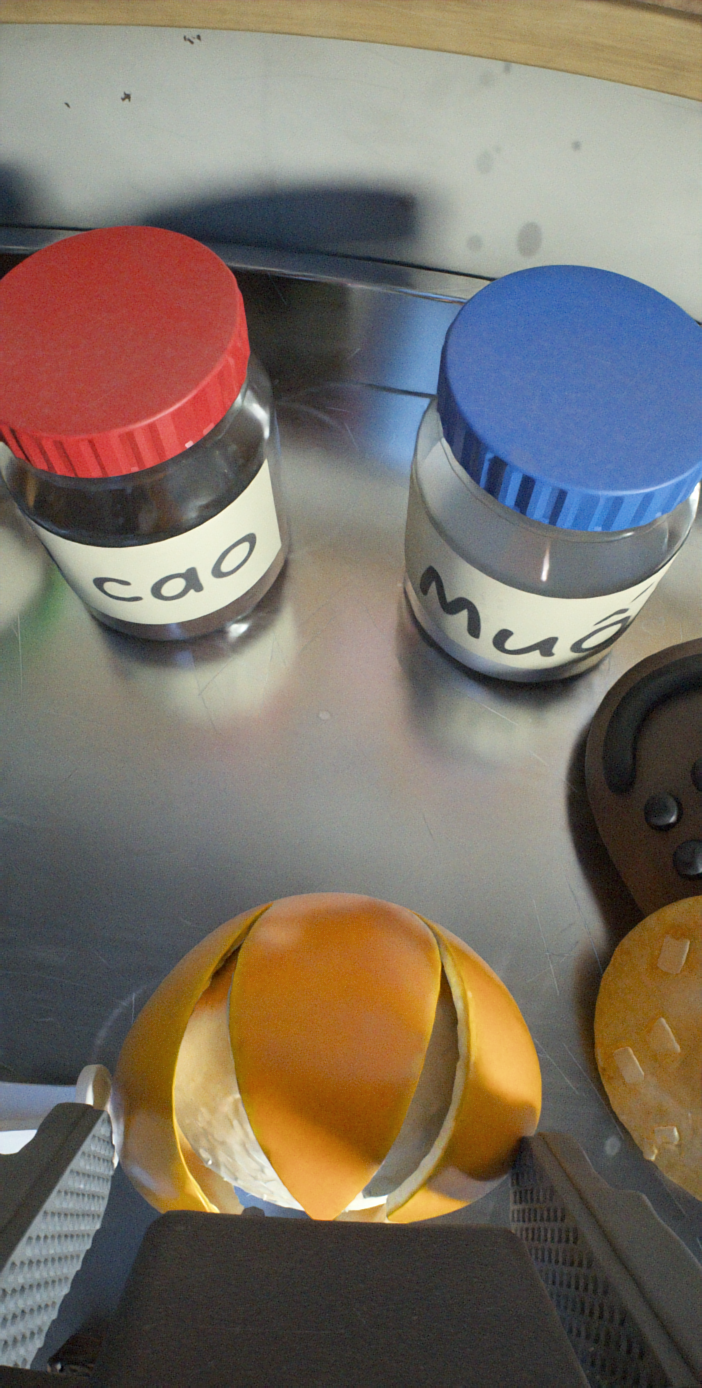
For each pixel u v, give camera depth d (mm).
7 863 260
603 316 197
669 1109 219
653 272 256
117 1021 246
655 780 241
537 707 278
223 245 273
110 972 251
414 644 284
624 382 191
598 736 255
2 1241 112
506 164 230
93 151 247
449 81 208
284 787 269
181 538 223
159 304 196
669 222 236
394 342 291
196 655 281
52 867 260
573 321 196
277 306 283
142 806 266
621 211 237
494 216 249
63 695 277
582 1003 250
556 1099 242
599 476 183
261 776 270
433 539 228
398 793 269
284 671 280
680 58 172
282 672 280
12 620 284
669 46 170
